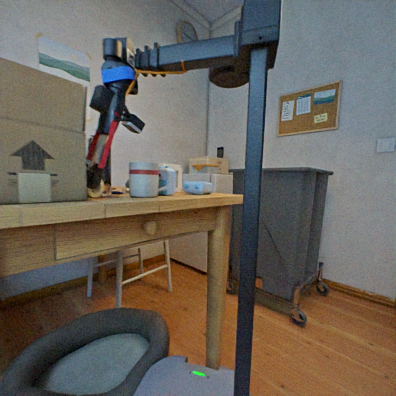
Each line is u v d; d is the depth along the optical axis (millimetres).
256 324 1202
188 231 685
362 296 1505
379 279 1447
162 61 539
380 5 1377
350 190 1534
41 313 1249
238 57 481
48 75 385
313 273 1472
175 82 2056
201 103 2329
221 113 2284
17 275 1325
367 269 1489
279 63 1837
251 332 502
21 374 702
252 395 801
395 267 1388
